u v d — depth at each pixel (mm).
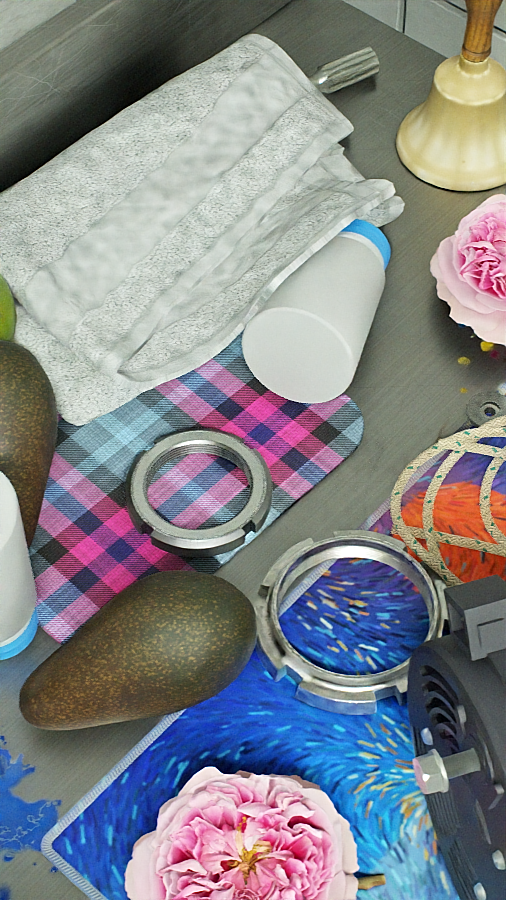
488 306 836
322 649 751
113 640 689
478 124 916
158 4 935
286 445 822
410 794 706
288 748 720
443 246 871
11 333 824
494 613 581
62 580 774
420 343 866
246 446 809
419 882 682
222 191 895
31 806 706
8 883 685
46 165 910
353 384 849
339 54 1012
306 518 798
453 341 867
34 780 714
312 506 802
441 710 616
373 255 850
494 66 916
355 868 667
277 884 641
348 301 812
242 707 733
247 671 744
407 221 922
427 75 999
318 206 864
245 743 722
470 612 578
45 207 879
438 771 566
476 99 905
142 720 731
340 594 769
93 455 820
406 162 947
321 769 714
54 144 933
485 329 843
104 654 690
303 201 893
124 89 956
